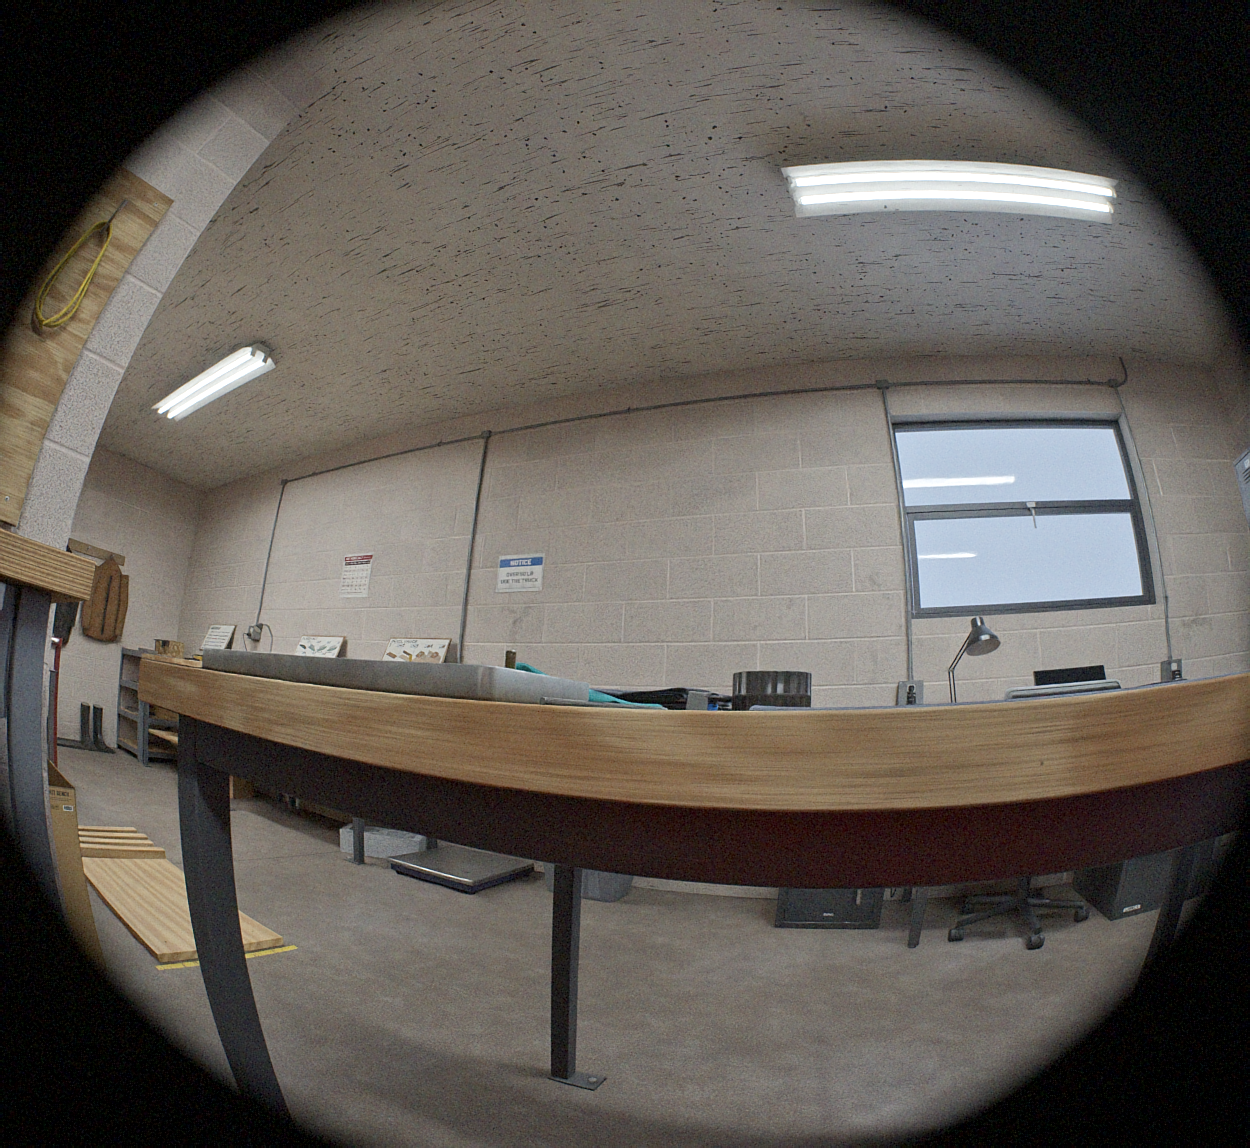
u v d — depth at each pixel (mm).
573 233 1989
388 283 2238
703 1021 1125
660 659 2698
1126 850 158
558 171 1655
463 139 1470
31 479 631
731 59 1119
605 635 2824
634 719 223
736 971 1455
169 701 353
